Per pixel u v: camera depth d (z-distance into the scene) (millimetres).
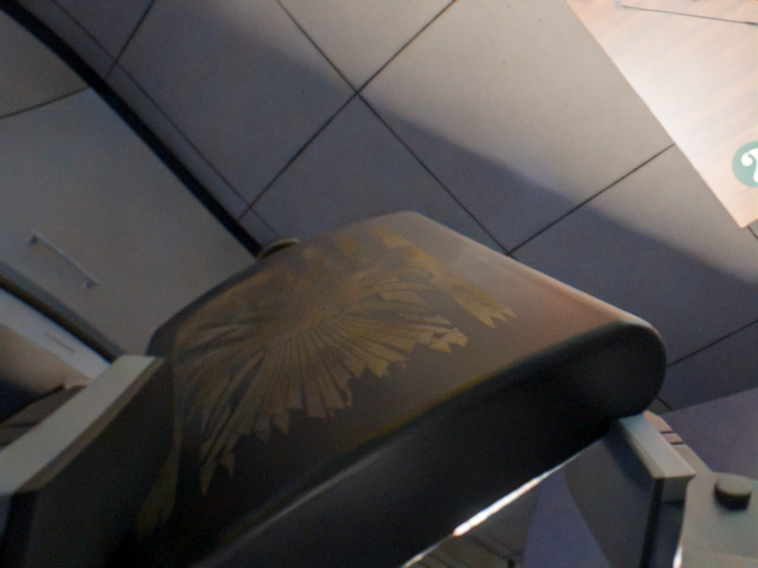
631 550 83
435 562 1915
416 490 75
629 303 1535
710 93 478
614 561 87
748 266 1472
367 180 1384
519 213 1417
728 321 1556
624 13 449
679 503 81
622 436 90
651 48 462
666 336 1585
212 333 121
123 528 64
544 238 1448
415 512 75
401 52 1233
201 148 1352
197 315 137
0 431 59
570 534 1108
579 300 106
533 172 1364
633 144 1326
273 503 63
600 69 1247
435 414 76
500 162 1354
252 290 140
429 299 112
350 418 76
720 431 1190
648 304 1535
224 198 1422
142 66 1244
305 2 1178
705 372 1645
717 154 503
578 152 1338
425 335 97
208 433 81
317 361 94
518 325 97
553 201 1399
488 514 2037
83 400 61
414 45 1226
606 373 94
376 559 71
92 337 979
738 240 1438
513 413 84
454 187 1388
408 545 74
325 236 172
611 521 90
